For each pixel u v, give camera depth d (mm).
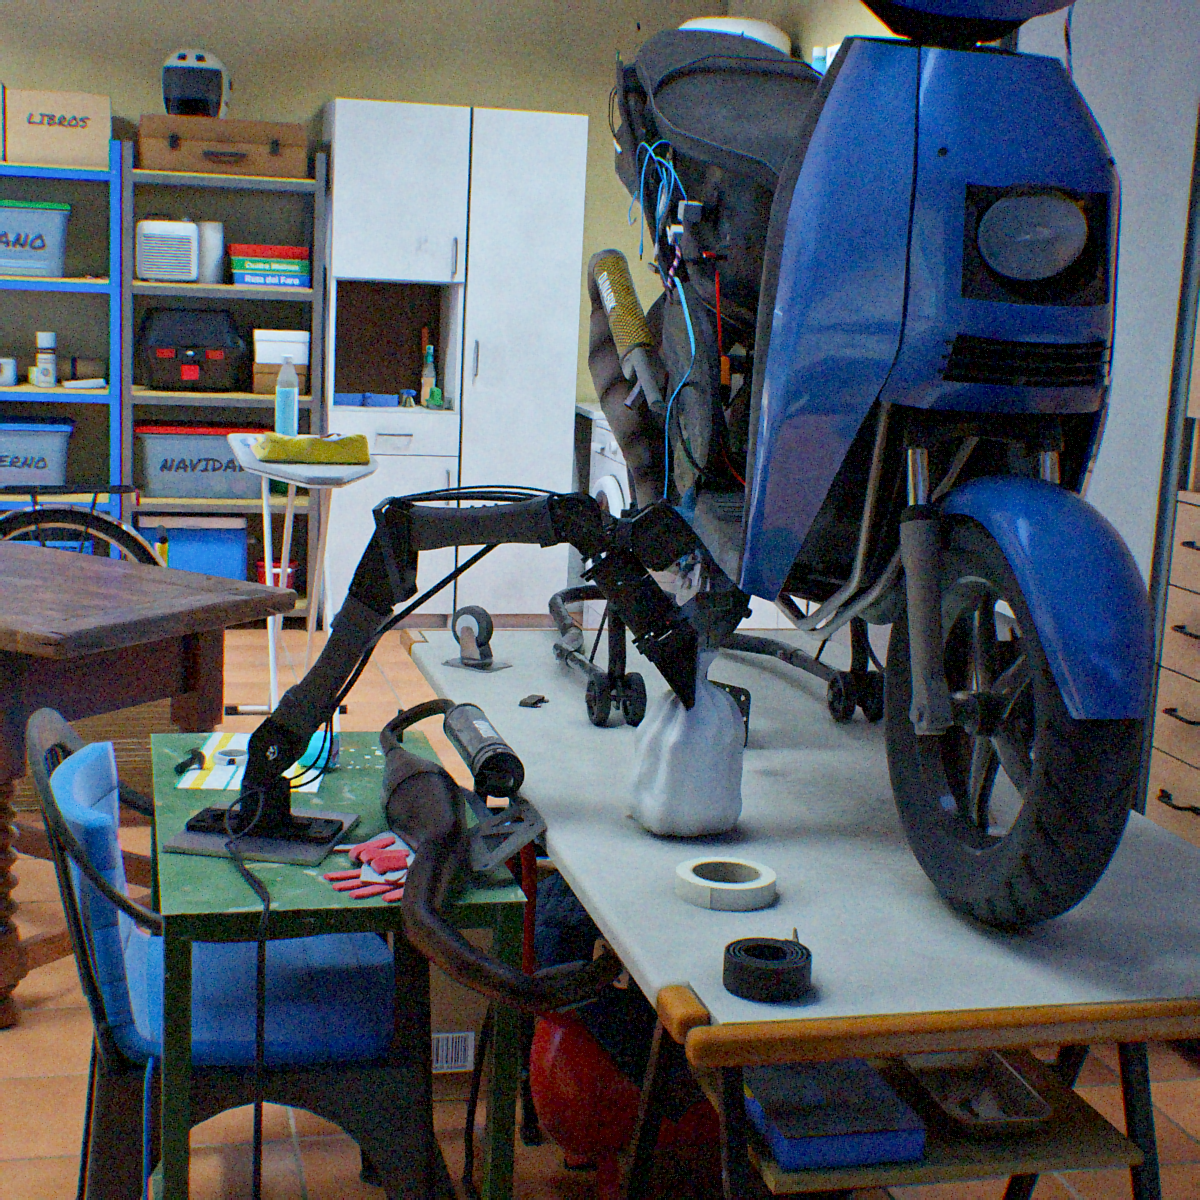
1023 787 1960
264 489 5622
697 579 2698
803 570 2322
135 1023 2379
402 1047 2402
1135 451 3773
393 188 6960
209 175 6805
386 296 7470
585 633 3552
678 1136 2877
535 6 7431
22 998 3618
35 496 5448
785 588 2442
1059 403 2026
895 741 2200
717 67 2841
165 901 2171
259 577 7256
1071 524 1880
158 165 6766
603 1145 2856
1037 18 4219
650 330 3188
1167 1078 3510
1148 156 3727
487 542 2308
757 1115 2155
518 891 2265
